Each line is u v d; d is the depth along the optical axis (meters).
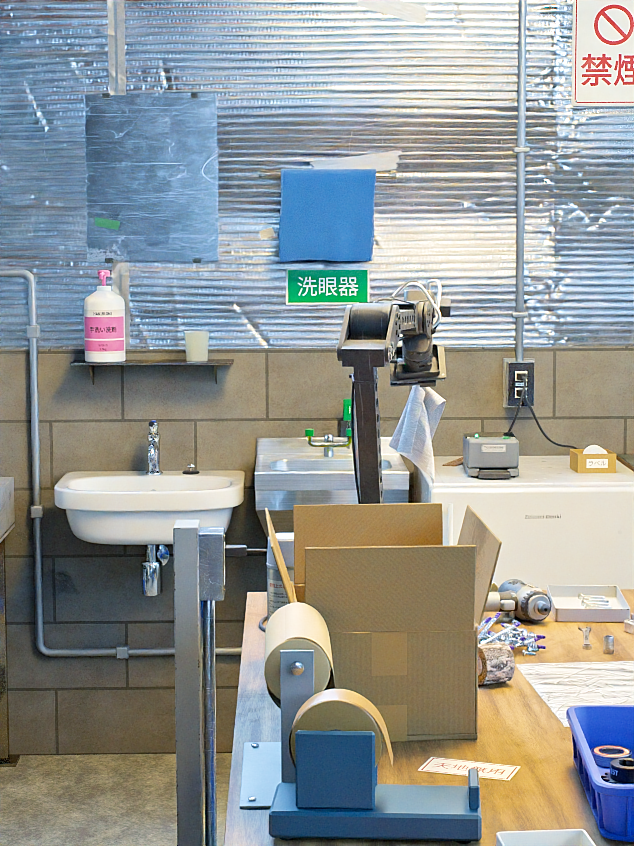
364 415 2.835
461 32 5.007
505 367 5.104
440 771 2.344
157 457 5.032
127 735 5.210
